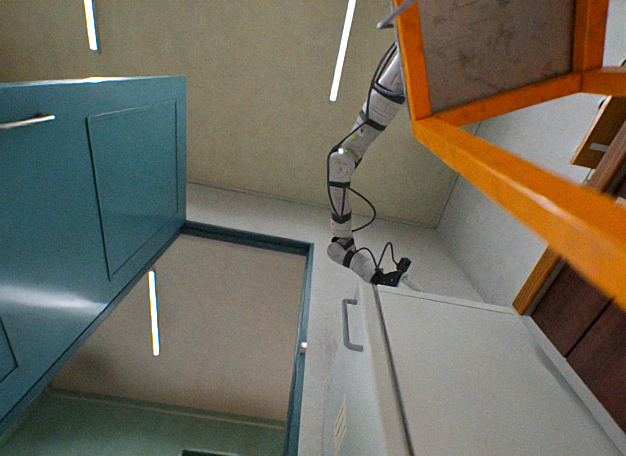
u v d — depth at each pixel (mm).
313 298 1590
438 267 2122
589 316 598
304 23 2126
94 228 1112
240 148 2528
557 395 621
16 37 2211
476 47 545
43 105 816
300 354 1270
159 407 4024
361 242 2223
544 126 1632
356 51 2194
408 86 557
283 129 2451
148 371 3804
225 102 2371
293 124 2432
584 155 1189
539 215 238
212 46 2204
